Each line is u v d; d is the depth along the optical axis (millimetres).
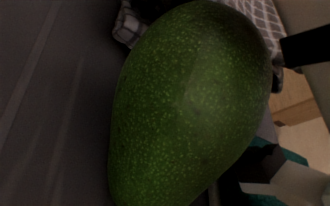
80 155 105
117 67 142
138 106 79
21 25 112
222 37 76
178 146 76
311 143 2976
